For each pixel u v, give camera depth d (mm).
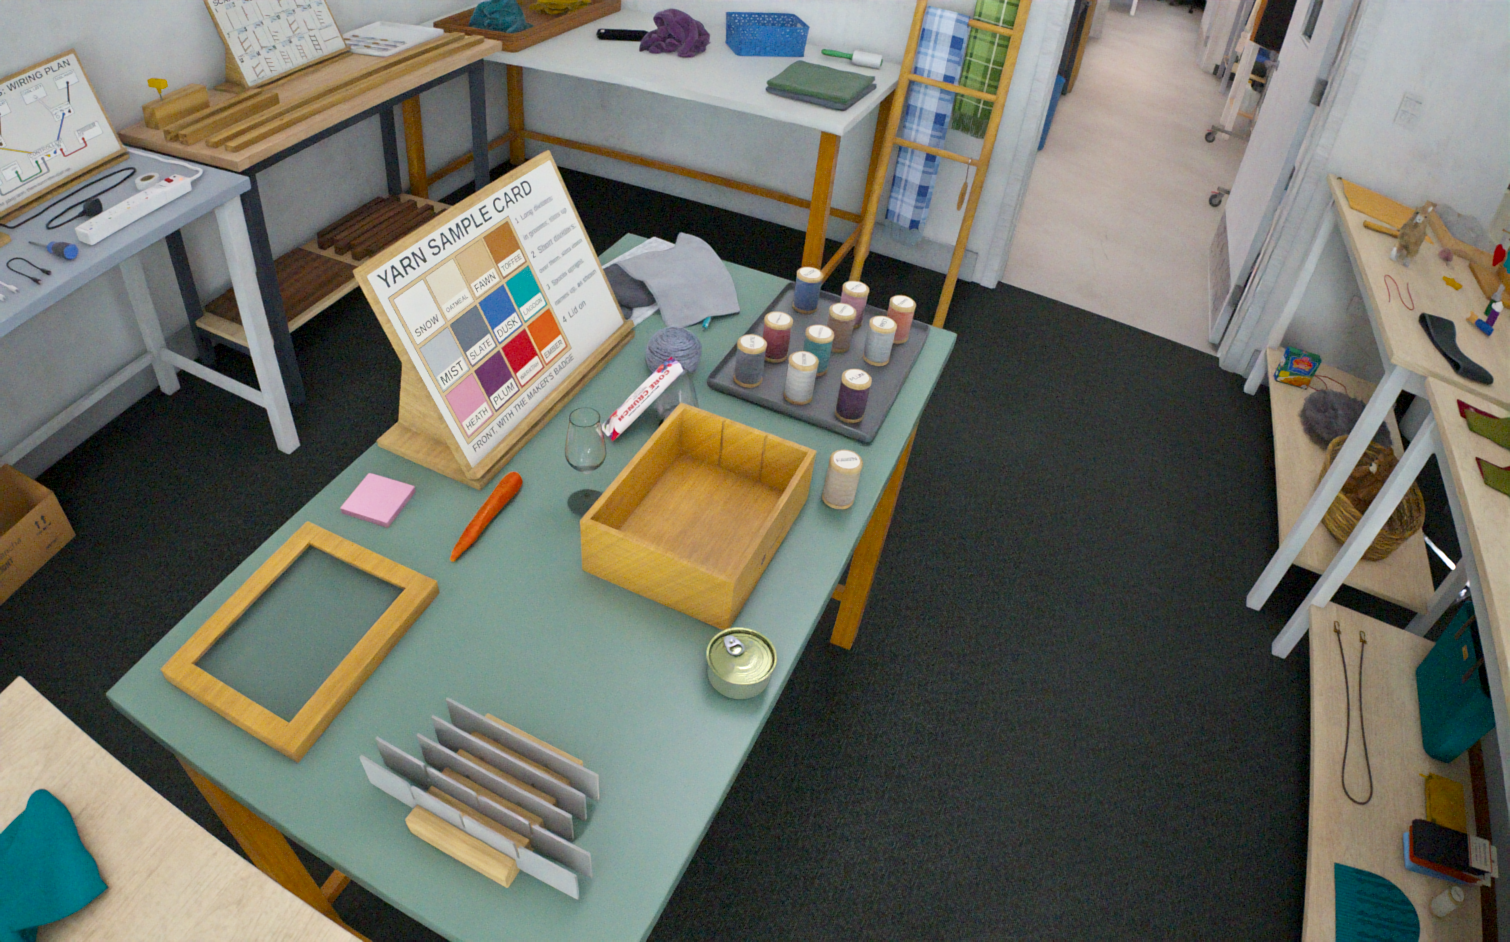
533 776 879
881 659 2172
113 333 2510
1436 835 1511
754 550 1082
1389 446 2519
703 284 1663
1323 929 1443
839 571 1190
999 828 1845
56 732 871
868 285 3487
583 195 3896
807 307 1628
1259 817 1867
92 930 718
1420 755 1745
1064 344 3301
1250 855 1793
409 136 3375
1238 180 3721
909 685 2119
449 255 1218
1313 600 2086
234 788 880
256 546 2272
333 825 865
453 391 1218
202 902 763
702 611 1098
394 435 1302
